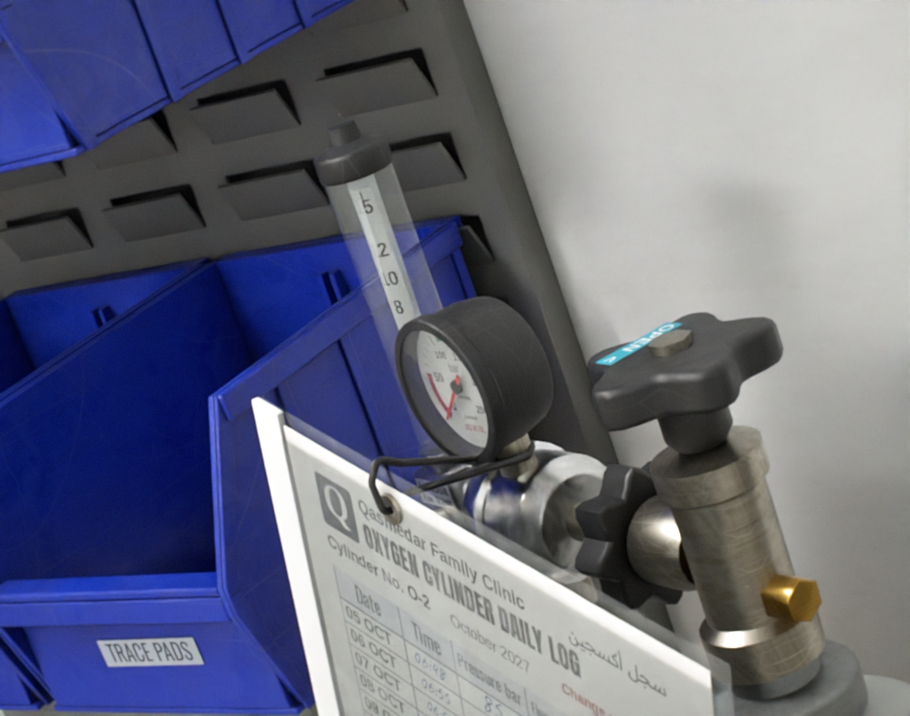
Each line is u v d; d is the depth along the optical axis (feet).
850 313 2.900
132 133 3.326
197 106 3.232
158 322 3.207
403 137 3.087
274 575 2.702
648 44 2.891
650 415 2.108
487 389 2.334
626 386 2.102
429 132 3.060
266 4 2.795
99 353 3.106
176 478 3.205
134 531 3.126
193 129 3.290
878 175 2.791
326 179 2.490
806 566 3.112
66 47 2.505
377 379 2.901
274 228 3.287
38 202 3.534
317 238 3.250
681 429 2.151
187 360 3.248
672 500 2.167
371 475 2.278
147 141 3.329
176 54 2.652
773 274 2.939
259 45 2.780
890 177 2.783
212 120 3.235
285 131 3.196
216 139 3.268
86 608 2.782
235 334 3.338
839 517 3.046
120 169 3.405
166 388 3.207
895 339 2.879
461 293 3.067
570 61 2.967
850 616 3.107
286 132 3.196
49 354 3.604
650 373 2.108
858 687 2.224
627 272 3.064
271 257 3.251
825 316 2.922
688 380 2.074
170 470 3.197
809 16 2.748
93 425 3.082
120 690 2.880
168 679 2.815
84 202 3.478
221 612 2.646
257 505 2.690
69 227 3.485
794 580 2.158
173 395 3.217
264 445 2.487
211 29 2.707
